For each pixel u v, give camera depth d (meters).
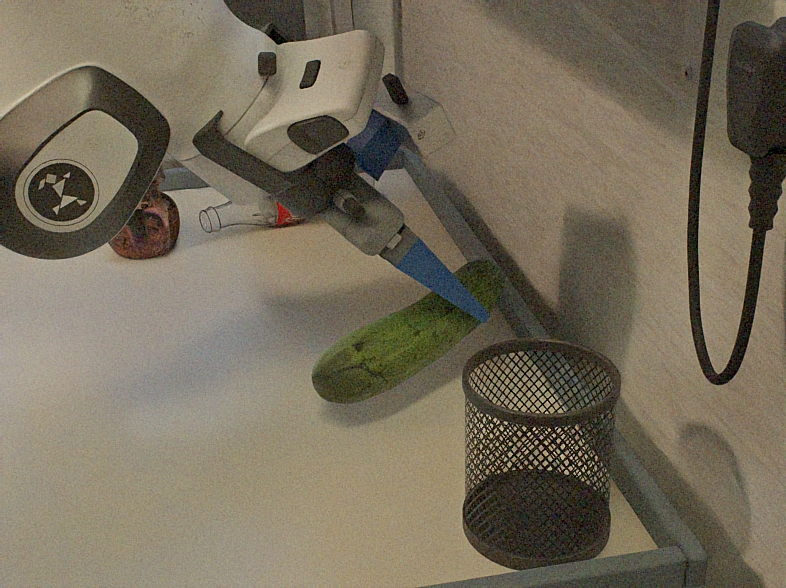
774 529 0.548
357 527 0.594
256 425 0.694
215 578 0.559
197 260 0.946
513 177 0.937
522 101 0.887
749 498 0.571
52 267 0.942
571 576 0.521
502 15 0.915
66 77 0.528
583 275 0.788
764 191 0.390
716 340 0.588
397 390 0.729
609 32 0.548
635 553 0.534
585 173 0.760
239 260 0.943
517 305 0.794
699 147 0.469
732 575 0.601
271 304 0.859
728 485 0.594
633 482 0.592
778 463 0.536
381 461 0.652
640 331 0.693
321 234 0.993
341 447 0.668
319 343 0.795
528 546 0.549
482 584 0.516
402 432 0.681
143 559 0.575
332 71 0.570
